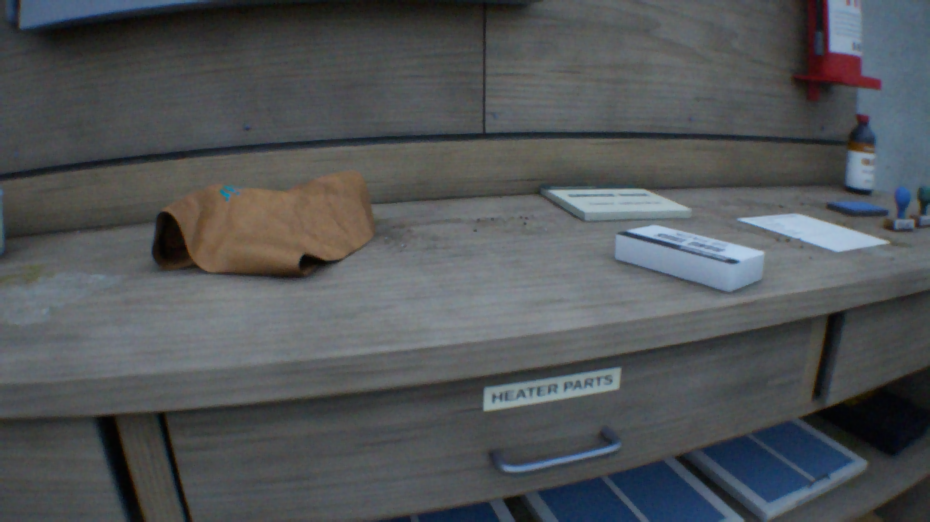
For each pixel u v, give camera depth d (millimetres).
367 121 999
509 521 938
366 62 973
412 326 518
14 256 725
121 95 863
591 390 572
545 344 518
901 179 1474
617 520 933
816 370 703
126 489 526
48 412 404
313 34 936
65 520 448
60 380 402
